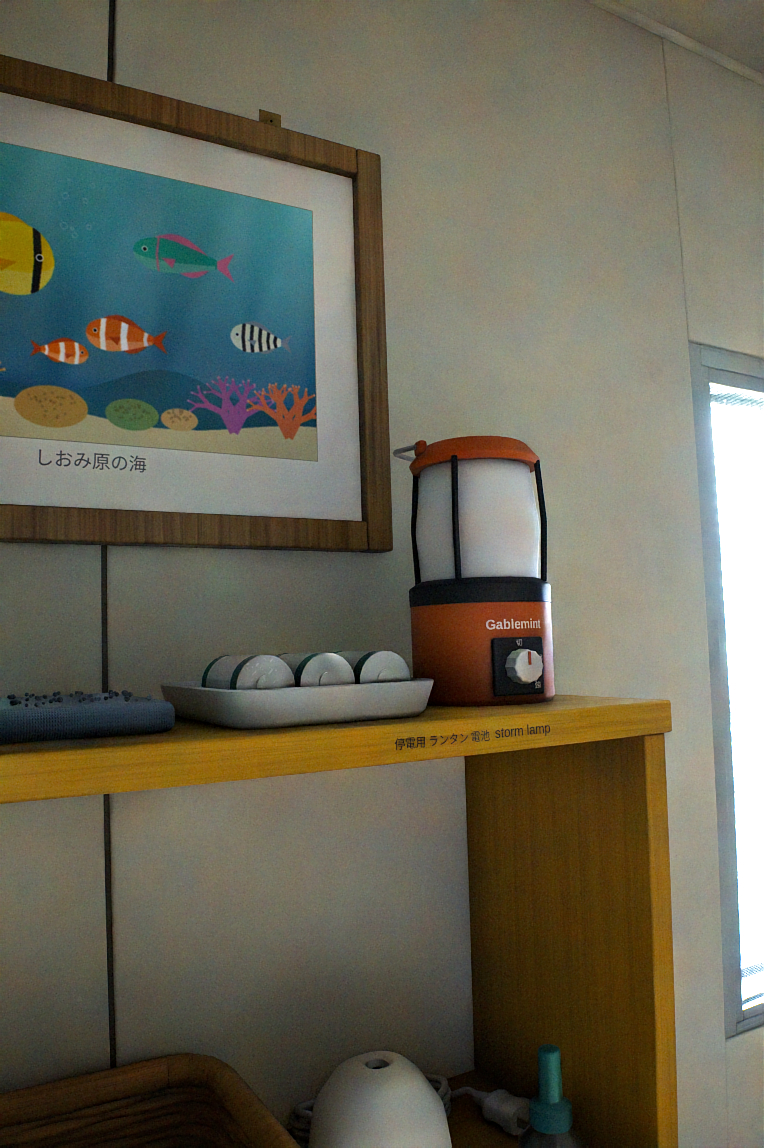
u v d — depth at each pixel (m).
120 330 0.573
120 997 0.544
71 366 0.555
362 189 0.667
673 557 0.830
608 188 0.833
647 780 0.520
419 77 0.730
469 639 0.534
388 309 0.692
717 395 0.903
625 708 0.510
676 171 0.887
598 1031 0.549
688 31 0.899
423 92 0.730
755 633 0.900
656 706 0.523
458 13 0.759
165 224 0.594
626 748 0.535
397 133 0.713
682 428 0.853
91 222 0.569
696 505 0.853
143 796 0.563
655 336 0.846
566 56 0.823
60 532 0.533
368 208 0.668
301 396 0.635
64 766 0.353
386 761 0.428
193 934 0.571
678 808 0.805
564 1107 0.500
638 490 0.814
